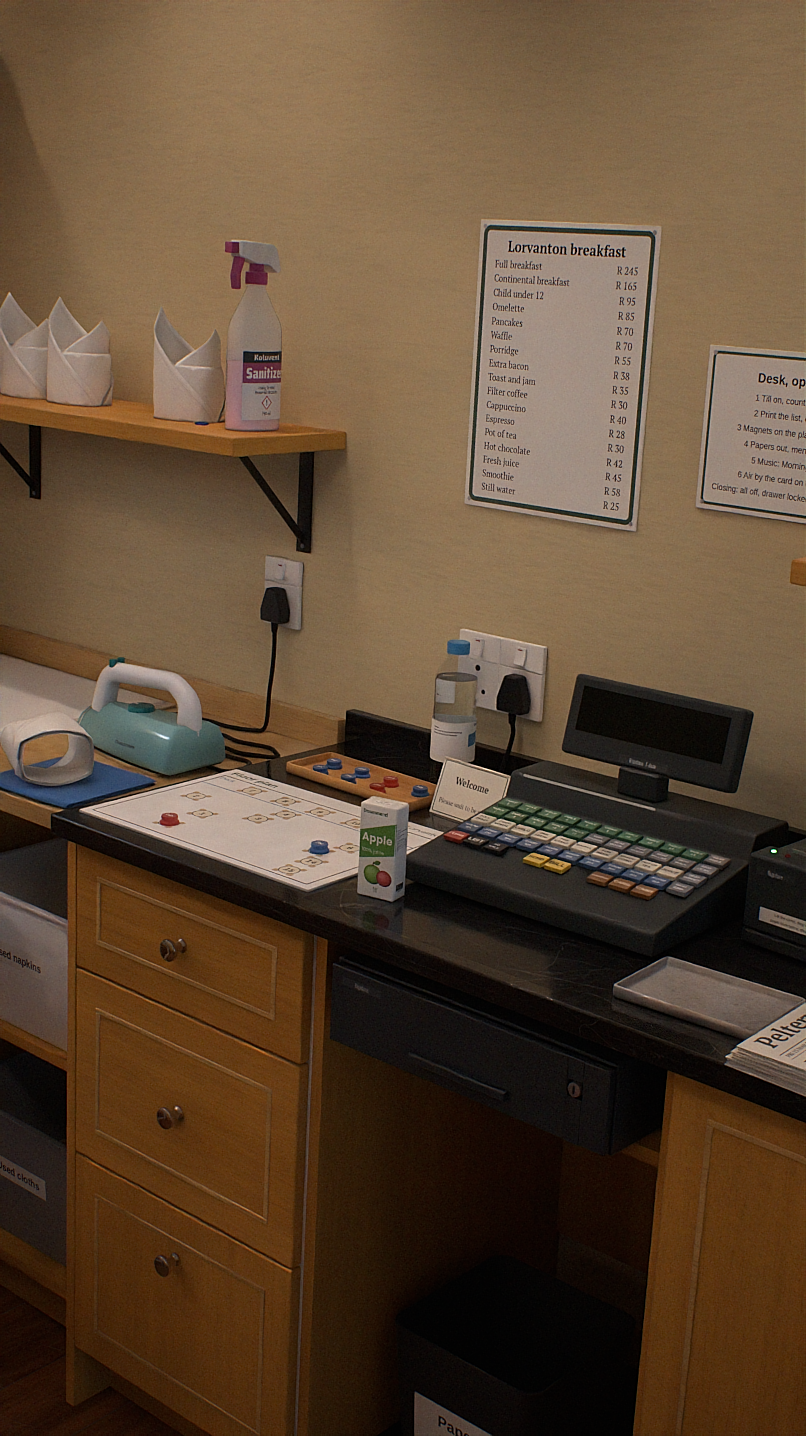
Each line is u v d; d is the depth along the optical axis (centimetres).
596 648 250.8
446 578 266.6
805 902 199.3
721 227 227.6
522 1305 250.2
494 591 261.0
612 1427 239.5
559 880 211.9
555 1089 191.2
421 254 259.9
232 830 235.7
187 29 283.3
